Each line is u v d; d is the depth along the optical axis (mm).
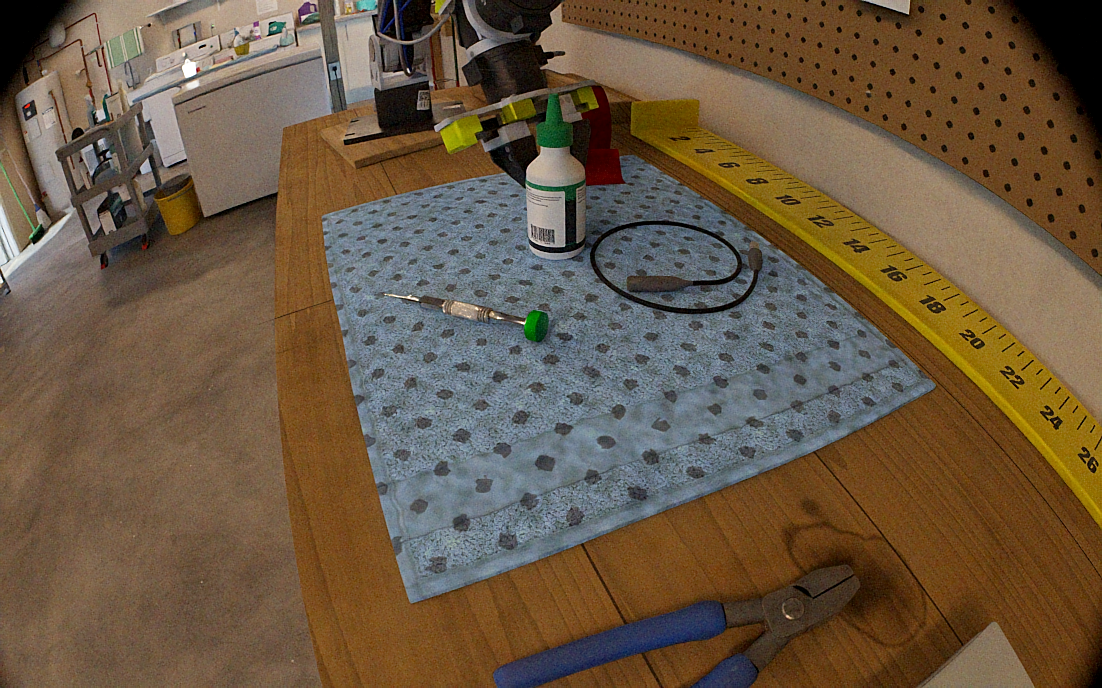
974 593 223
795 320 386
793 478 290
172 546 1265
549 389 341
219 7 3641
